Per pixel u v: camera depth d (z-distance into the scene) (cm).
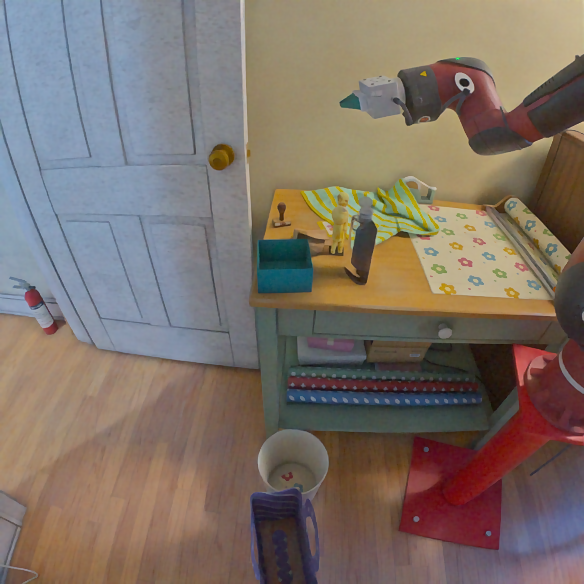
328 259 77.8
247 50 83.6
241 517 97.4
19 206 102.0
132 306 124.9
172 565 83.5
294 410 109.2
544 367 64.1
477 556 84.7
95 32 63.2
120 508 95.4
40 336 151.2
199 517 96.4
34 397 124.3
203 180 88.6
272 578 82.9
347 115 94.6
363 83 54.6
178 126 79.4
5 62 65.8
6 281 148.3
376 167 104.8
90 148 84.5
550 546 82.4
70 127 79.9
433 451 114.5
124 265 112.1
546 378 59.3
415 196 102.0
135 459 109.8
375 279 72.7
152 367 142.3
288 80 88.9
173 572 81.8
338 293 68.8
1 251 135.1
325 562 87.0
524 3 66.1
